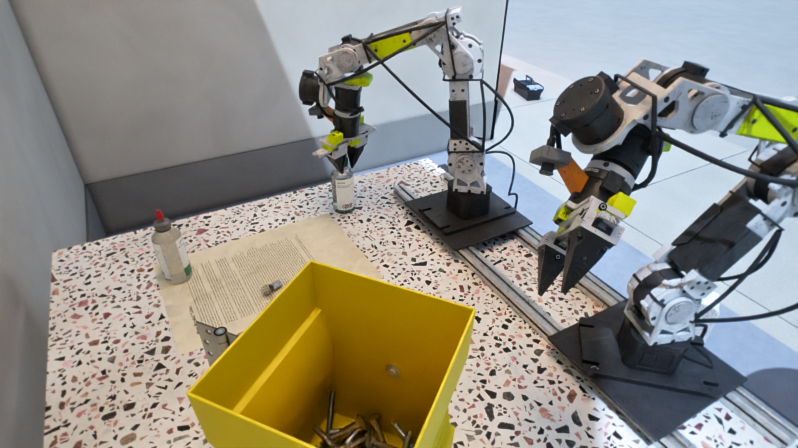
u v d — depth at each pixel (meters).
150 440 0.738
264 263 1.089
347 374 0.714
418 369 0.645
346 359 0.696
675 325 0.740
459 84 1.004
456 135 1.062
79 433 0.746
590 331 0.871
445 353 0.609
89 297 0.992
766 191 0.656
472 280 1.051
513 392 0.817
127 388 0.814
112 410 0.780
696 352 0.834
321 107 1.119
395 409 0.710
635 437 0.753
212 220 1.227
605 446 0.740
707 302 1.842
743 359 1.968
